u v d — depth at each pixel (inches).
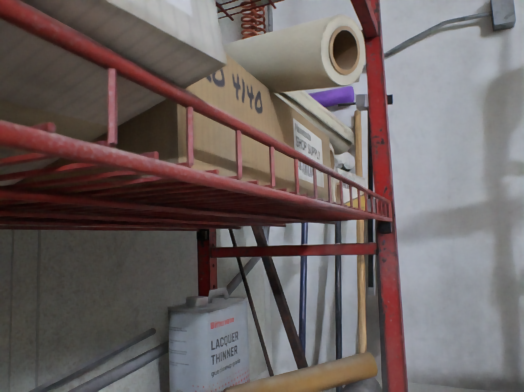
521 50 53.65
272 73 14.10
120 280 36.21
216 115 8.48
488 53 55.20
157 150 9.41
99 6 5.20
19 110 7.25
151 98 7.74
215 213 16.92
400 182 58.43
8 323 26.89
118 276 36.03
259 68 14.46
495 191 53.52
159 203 13.73
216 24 7.19
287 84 14.10
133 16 5.51
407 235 57.46
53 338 29.78
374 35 34.70
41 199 9.73
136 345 37.36
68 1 5.02
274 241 65.50
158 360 39.91
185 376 31.16
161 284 41.22
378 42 34.73
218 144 10.91
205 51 6.68
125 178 9.71
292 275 63.81
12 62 5.93
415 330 56.03
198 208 15.80
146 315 38.88
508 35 54.41
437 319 55.04
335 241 57.96
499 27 54.12
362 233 55.31
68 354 30.82
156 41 6.10
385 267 32.99
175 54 6.52
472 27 56.28
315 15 65.86
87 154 5.31
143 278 38.90
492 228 53.31
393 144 59.26
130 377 36.38
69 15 5.25
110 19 5.46
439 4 58.28
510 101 53.68
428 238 56.32
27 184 9.35
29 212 14.28
